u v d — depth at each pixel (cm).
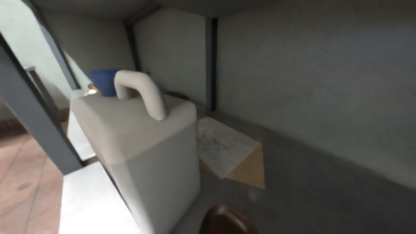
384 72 29.3
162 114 13.8
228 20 52.5
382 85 30.0
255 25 45.8
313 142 44.2
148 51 118.8
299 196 28.0
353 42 31.1
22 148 76.1
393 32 26.9
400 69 27.7
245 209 25.6
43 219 43.4
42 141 28.1
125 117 13.2
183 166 18.9
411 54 26.2
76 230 22.6
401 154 31.2
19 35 87.3
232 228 22.5
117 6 85.9
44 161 66.9
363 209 25.7
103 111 14.6
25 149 75.3
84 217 24.4
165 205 18.0
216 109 75.5
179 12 72.1
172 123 15.0
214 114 66.1
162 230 19.3
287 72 43.2
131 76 13.7
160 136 14.0
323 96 38.4
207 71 60.6
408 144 30.0
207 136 47.8
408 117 28.9
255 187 29.9
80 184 30.5
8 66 22.3
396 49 27.3
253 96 55.3
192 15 65.8
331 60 34.8
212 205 26.3
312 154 39.8
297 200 27.2
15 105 24.1
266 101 51.8
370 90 31.6
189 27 70.1
